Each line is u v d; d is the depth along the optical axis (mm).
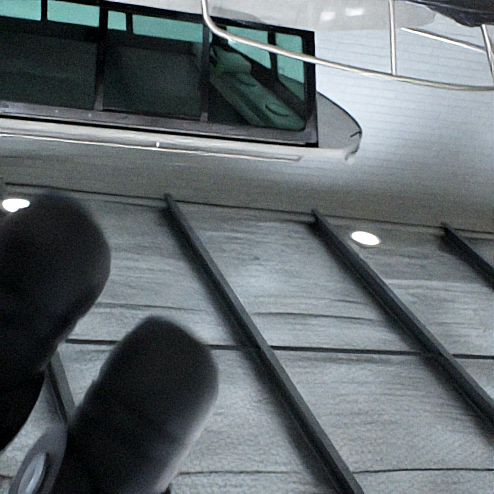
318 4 6073
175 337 161
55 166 10044
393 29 6189
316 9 6083
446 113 11306
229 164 10684
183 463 6559
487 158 11778
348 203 11413
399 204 11655
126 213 10161
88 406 160
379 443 7358
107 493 158
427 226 11935
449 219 11997
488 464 7499
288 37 10254
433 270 10828
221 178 10727
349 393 7928
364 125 11021
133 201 10445
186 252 9726
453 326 9646
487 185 11957
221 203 10865
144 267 9105
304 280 9665
